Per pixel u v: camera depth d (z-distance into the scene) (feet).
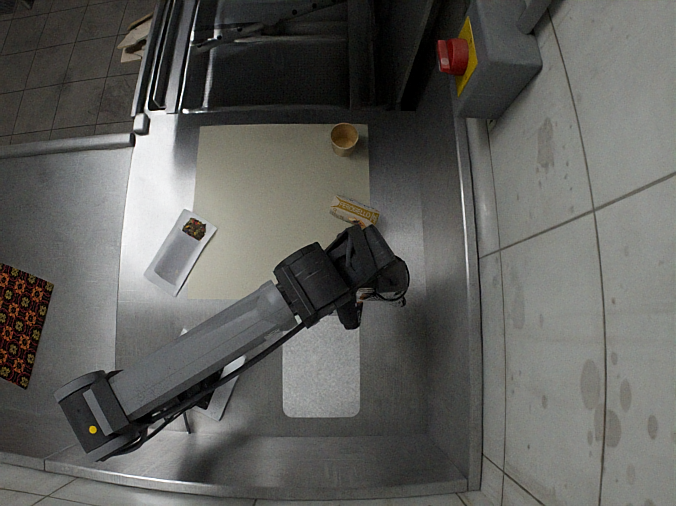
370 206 2.733
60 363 2.473
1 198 2.682
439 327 2.288
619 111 0.835
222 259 2.637
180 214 2.674
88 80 6.042
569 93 1.053
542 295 1.265
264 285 1.246
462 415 1.819
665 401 0.672
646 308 0.763
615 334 0.873
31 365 2.455
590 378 0.964
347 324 1.840
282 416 2.468
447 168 2.123
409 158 2.805
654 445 0.684
